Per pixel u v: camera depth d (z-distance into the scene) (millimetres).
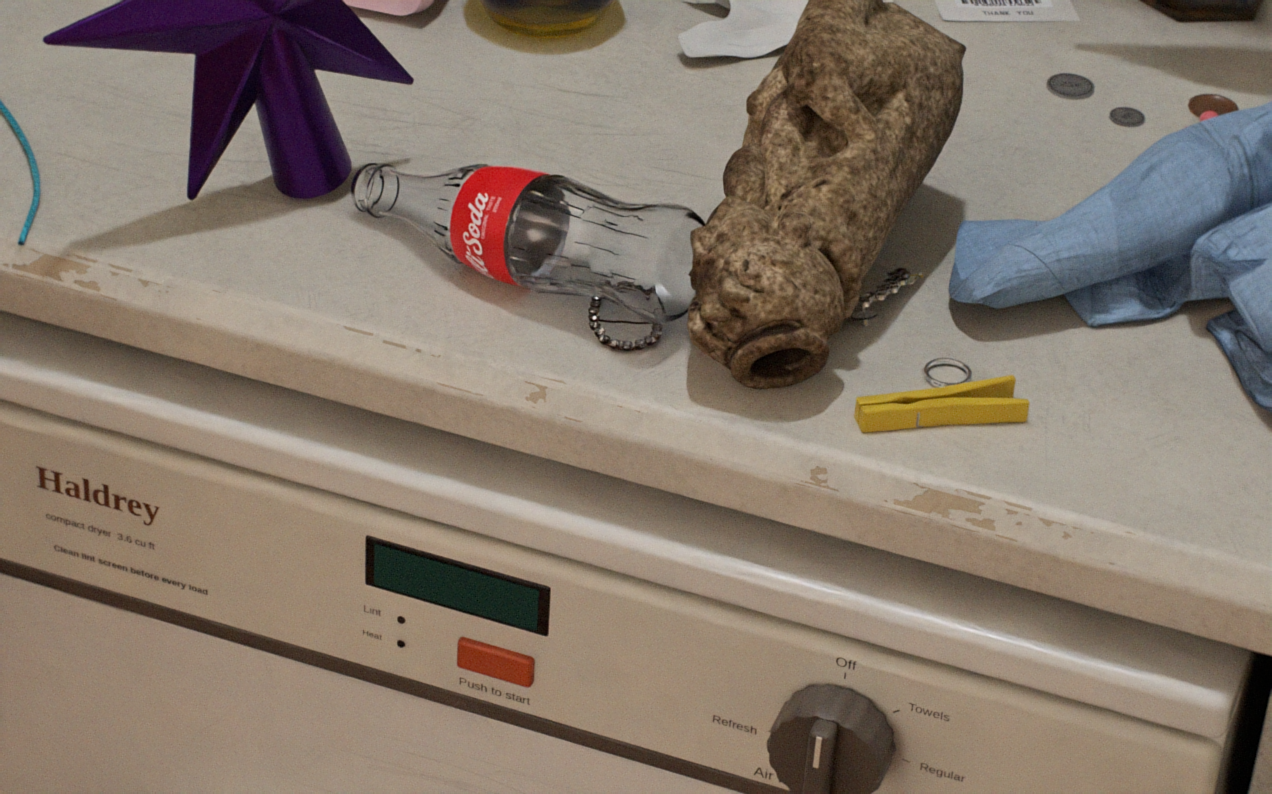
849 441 1317
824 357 1326
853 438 1319
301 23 1391
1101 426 1336
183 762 1523
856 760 1330
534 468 1382
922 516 1297
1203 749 1292
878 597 1321
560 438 1344
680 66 1569
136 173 1459
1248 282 1344
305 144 1424
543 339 1366
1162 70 1593
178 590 1454
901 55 1380
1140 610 1282
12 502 1463
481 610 1390
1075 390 1357
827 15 1372
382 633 1422
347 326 1368
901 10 1427
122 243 1410
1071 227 1383
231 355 1386
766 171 1357
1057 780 1326
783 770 1348
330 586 1418
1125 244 1385
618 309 1389
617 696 1390
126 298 1393
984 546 1293
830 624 1329
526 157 1490
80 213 1429
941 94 1399
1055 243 1377
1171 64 1598
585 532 1352
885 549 1313
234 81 1393
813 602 1326
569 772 1433
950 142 1523
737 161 1396
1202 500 1297
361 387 1368
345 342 1367
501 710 1419
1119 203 1389
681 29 1600
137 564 1455
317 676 1459
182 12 1360
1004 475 1304
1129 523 1282
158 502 1429
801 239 1322
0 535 1477
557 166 1485
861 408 1319
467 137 1502
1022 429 1331
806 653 1338
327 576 1415
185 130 1493
